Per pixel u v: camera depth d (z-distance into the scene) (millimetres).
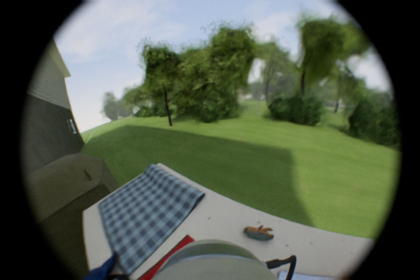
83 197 348
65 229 215
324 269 100
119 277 116
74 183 338
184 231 305
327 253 133
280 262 54
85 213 304
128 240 245
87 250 162
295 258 53
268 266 53
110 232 254
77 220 292
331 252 128
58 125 1921
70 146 2616
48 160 1040
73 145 2976
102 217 307
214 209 383
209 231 303
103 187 455
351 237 124
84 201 349
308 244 185
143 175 590
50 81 1335
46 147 1062
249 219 324
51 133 1397
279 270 153
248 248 234
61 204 238
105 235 242
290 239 222
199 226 322
